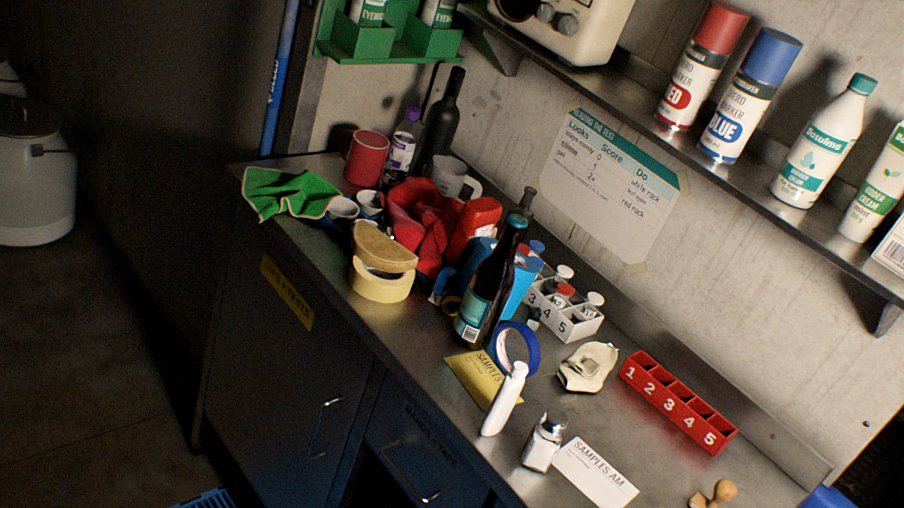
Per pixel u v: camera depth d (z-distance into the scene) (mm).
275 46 1659
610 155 1492
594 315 1437
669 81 1368
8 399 2023
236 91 1820
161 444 2051
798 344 1287
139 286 2507
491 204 1414
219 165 1744
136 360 2256
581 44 1329
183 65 1999
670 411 1328
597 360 1384
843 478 1410
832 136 1081
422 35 1639
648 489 1180
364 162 1617
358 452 1443
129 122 2337
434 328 1339
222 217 1997
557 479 1140
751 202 1125
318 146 1748
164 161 2201
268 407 1675
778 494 1261
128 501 1892
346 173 1652
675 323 1456
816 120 1095
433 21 1633
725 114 1171
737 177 1175
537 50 1390
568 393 1306
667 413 1333
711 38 1180
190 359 2321
